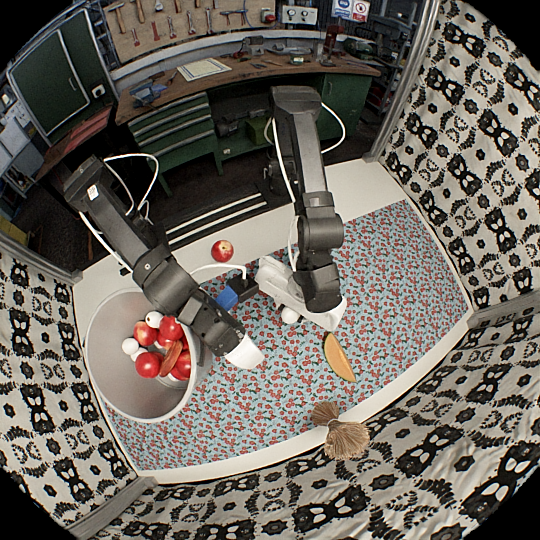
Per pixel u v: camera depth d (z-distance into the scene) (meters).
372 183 0.779
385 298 0.620
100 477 0.250
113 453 0.386
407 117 0.550
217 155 1.455
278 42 1.145
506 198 0.337
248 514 0.230
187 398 0.312
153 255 0.239
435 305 0.607
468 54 0.147
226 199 0.718
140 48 0.722
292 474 0.370
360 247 0.678
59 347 0.437
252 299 0.621
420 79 0.382
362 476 0.256
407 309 0.606
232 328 0.271
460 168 0.467
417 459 0.218
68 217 1.595
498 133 0.251
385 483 0.202
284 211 0.723
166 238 0.660
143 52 0.771
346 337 0.582
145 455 0.430
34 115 0.527
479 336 0.478
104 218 0.236
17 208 1.782
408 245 0.684
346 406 0.511
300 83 1.314
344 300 0.408
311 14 0.812
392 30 0.799
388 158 0.771
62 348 0.449
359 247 0.678
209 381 0.539
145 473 0.399
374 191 0.764
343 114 1.468
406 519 0.084
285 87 0.294
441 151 0.503
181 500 0.303
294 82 1.365
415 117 0.522
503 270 0.421
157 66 0.978
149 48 0.764
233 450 0.464
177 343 0.448
